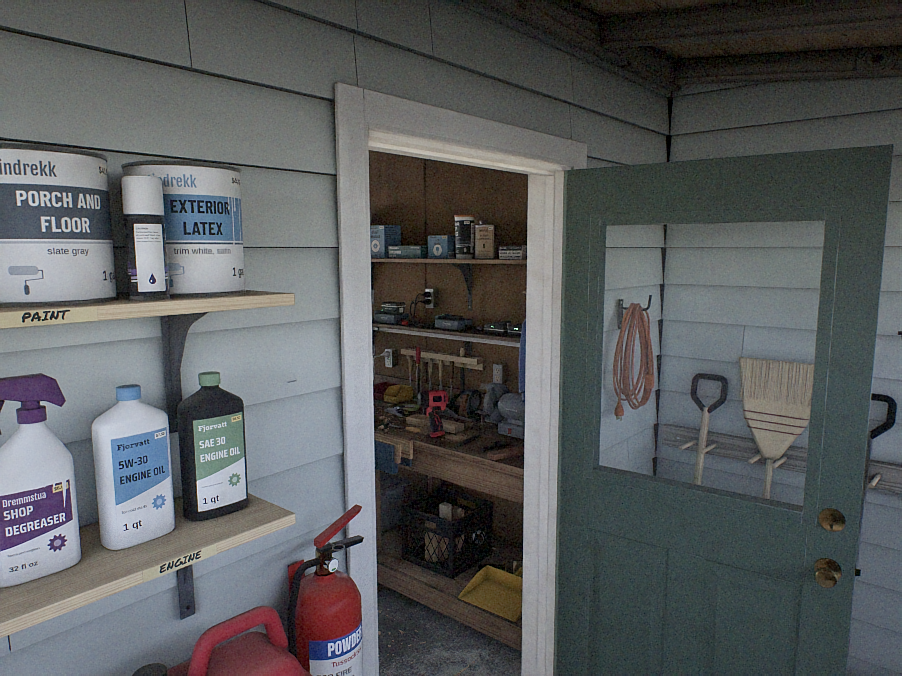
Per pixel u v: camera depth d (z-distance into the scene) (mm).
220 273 958
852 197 1586
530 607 2355
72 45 980
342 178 1354
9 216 765
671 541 1954
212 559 1218
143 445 954
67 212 795
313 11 1280
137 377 1087
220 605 1246
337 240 1378
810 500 1714
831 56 2180
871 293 1586
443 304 3542
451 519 3284
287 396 1313
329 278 1380
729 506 1837
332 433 1419
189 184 916
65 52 969
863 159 1564
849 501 1665
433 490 3607
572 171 2003
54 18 944
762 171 1695
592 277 1999
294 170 1294
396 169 3665
